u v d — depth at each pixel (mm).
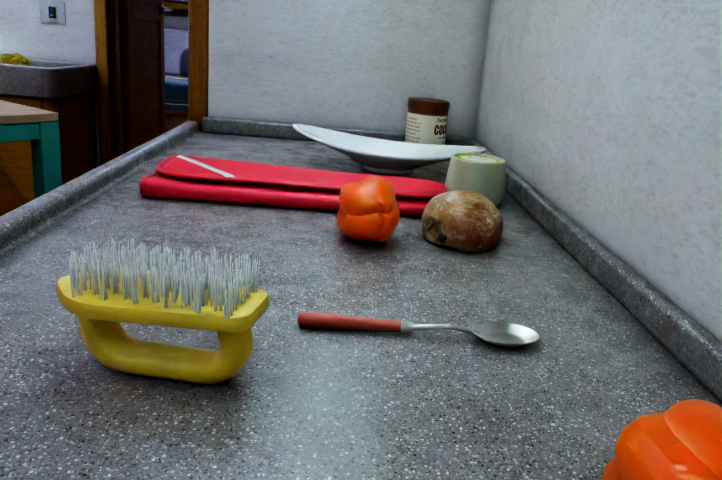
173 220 709
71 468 310
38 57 2292
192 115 1291
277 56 1285
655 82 586
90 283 376
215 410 369
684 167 527
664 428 282
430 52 1325
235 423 359
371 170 1082
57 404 359
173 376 387
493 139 1212
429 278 613
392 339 479
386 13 1291
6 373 384
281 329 477
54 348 418
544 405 410
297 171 876
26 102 2025
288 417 369
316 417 372
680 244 525
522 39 1052
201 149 1120
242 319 364
